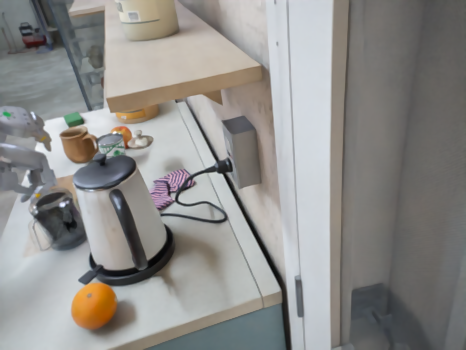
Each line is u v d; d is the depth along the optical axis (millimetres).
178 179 1053
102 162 736
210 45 611
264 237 827
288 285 635
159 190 1028
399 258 533
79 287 790
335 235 406
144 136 1083
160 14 683
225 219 902
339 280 443
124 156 768
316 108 355
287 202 520
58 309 750
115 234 731
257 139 674
